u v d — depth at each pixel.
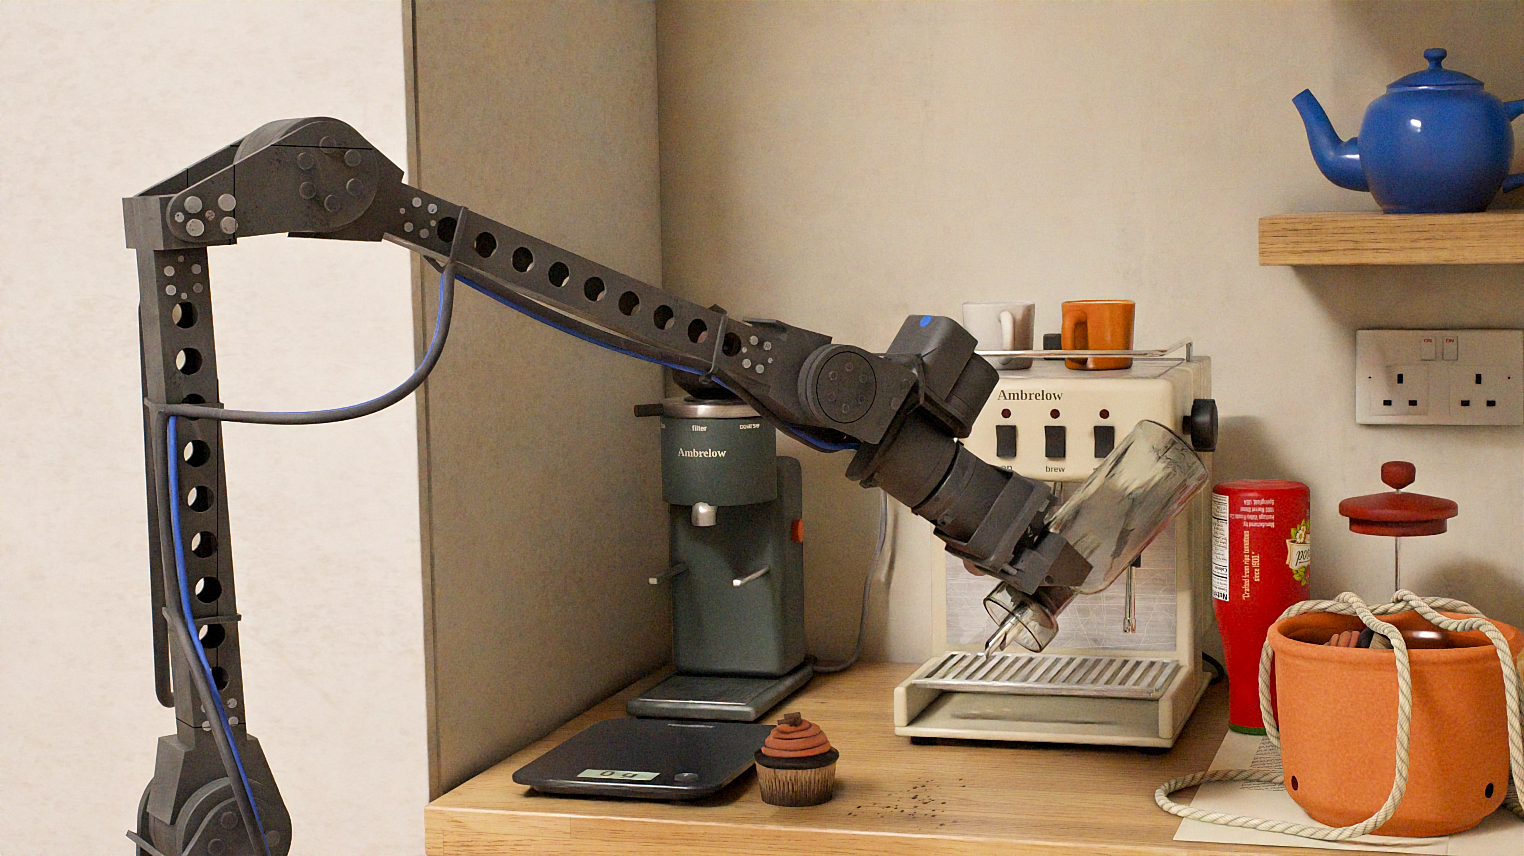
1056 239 2.351
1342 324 2.283
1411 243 2.043
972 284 2.378
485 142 2.040
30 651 2.041
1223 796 1.883
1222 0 2.285
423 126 1.924
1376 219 2.050
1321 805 1.771
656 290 1.612
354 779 1.967
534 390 2.146
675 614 2.290
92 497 2.010
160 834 1.487
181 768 1.466
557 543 2.201
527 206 2.128
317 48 1.914
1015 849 1.777
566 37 2.211
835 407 1.672
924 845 1.796
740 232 2.440
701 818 1.854
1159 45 2.305
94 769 2.035
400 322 1.916
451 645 1.983
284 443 1.955
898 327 2.403
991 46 2.350
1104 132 2.328
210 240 1.428
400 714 1.950
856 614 2.444
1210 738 2.079
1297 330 2.295
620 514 2.355
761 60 2.416
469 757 2.019
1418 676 1.722
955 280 2.383
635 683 2.357
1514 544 2.258
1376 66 2.251
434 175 1.945
